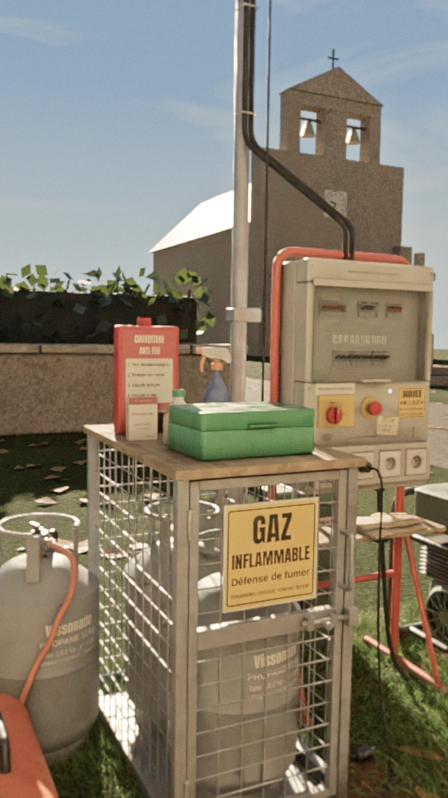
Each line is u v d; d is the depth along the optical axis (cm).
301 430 154.7
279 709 154.5
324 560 235.9
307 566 150.5
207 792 156.9
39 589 168.5
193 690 141.6
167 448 161.1
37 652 166.0
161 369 185.4
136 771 164.5
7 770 124.0
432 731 191.3
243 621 146.4
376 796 163.6
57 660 168.0
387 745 182.0
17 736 137.0
